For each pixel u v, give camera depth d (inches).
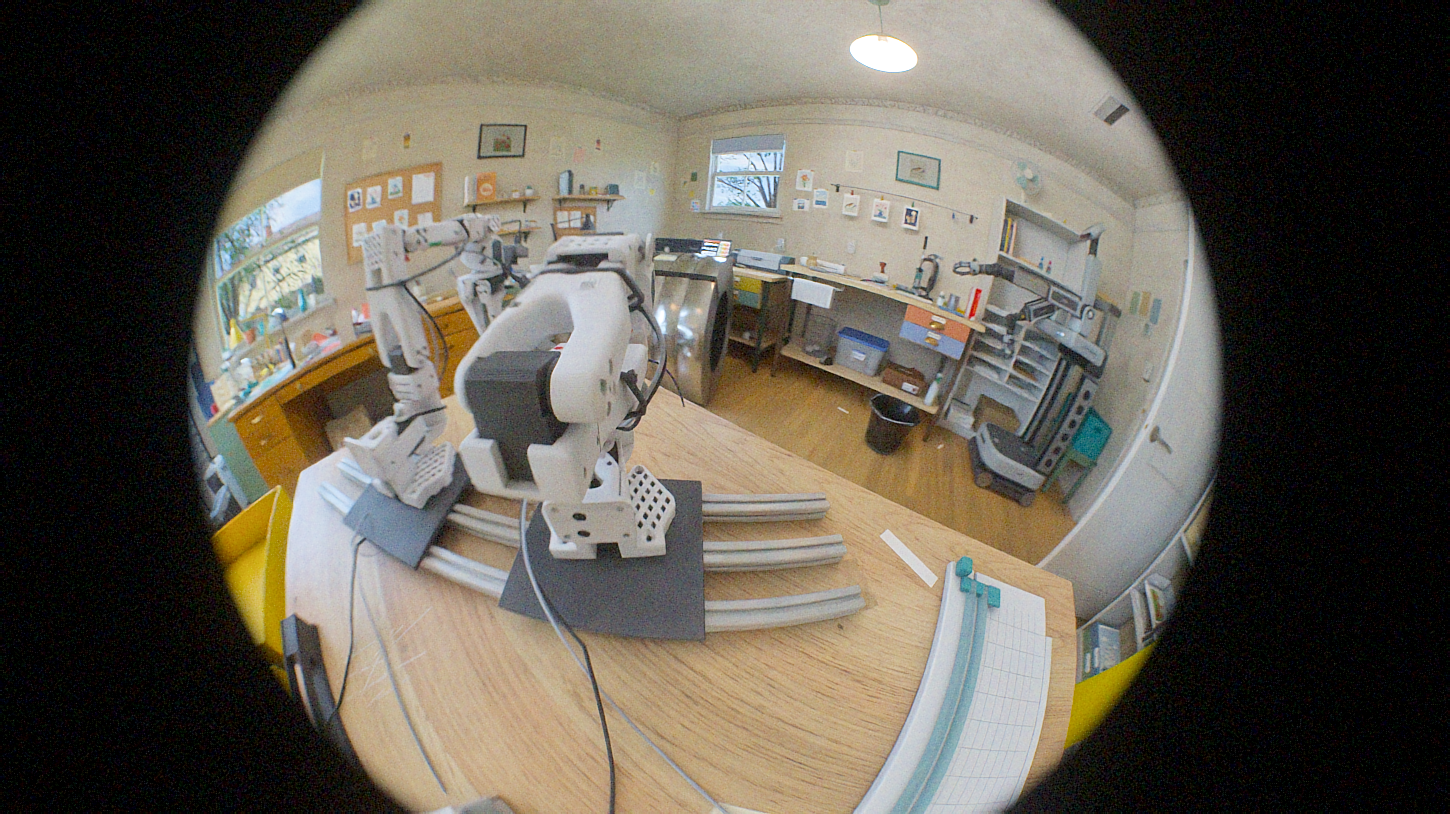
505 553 7.59
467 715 2.47
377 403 51.46
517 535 7.61
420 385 7.96
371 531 5.17
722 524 10.03
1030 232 40.67
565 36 29.84
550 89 53.35
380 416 28.62
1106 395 29.71
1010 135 30.24
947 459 58.81
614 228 101.98
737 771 2.76
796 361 103.74
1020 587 5.59
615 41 36.55
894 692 4.12
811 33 29.89
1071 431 30.08
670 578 7.10
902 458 59.48
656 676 5.19
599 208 92.83
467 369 3.19
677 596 6.63
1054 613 3.58
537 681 4.29
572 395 3.27
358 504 5.69
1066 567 16.34
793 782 2.28
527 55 32.96
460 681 3.29
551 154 68.29
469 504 8.86
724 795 2.09
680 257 58.77
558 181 75.53
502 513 8.96
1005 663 3.05
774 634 6.44
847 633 6.22
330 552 3.76
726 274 63.52
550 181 73.40
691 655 5.84
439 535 7.22
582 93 61.75
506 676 4.08
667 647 6.00
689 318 52.58
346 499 5.66
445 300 48.53
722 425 15.35
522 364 3.28
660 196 111.41
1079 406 27.82
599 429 4.66
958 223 56.54
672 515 8.71
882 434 58.27
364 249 4.82
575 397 3.28
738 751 3.31
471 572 6.06
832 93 56.63
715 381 77.06
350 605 2.65
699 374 56.26
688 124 95.83
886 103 50.65
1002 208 39.21
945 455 60.23
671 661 5.63
